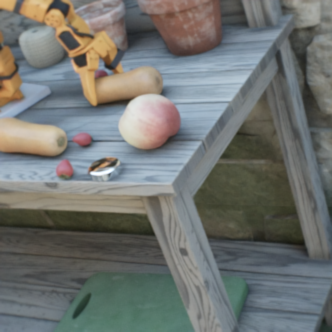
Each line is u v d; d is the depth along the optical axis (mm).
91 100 1175
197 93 1157
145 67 1159
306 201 1550
